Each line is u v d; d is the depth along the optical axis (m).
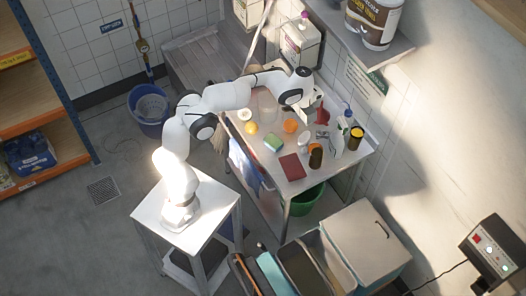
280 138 2.527
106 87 3.697
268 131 2.551
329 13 1.969
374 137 2.459
